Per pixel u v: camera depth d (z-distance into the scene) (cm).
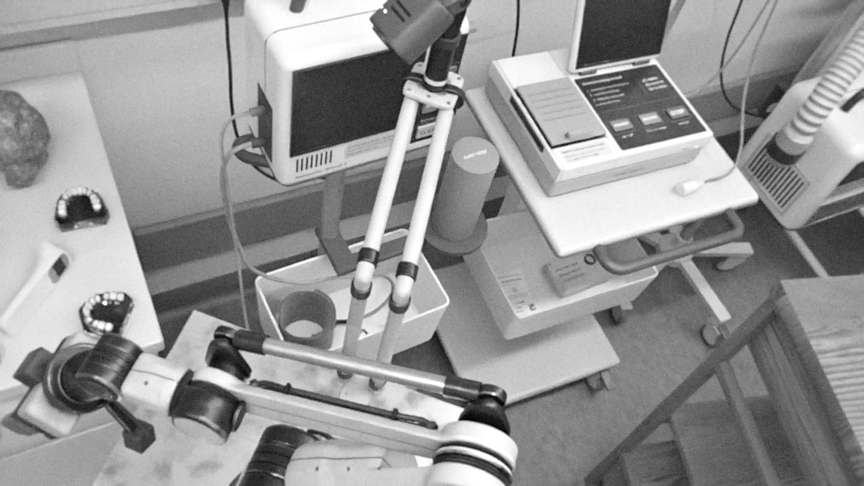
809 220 175.3
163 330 206.9
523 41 183.4
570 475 202.5
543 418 210.4
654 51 152.3
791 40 238.9
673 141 142.7
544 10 177.6
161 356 202.6
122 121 150.4
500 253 189.1
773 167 174.9
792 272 254.9
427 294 144.0
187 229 182.0
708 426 163.5
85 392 72.8
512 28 177.9
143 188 168.0
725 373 140.7
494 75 147.8
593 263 186.9
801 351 118.7
